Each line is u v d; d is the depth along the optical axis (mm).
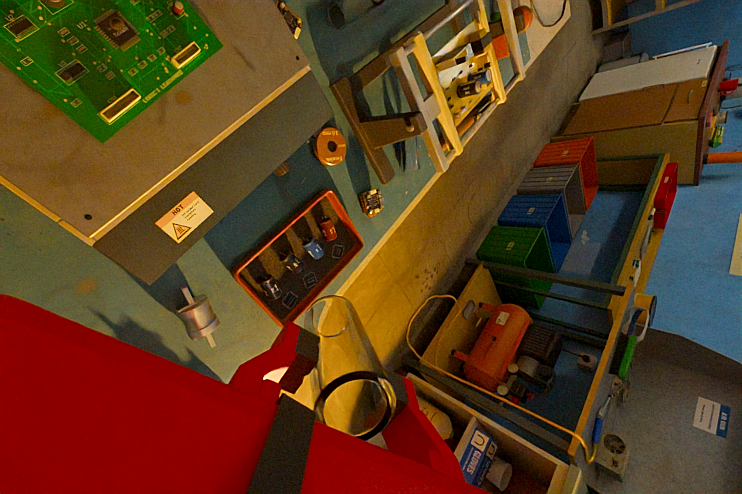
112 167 204
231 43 240
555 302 2169
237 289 335
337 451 76
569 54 2717
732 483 1258
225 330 332
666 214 2187
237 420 68
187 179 242
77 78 187
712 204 2123
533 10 666
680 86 2320
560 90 2690
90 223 201
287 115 288
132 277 275
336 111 386
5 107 172
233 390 74
